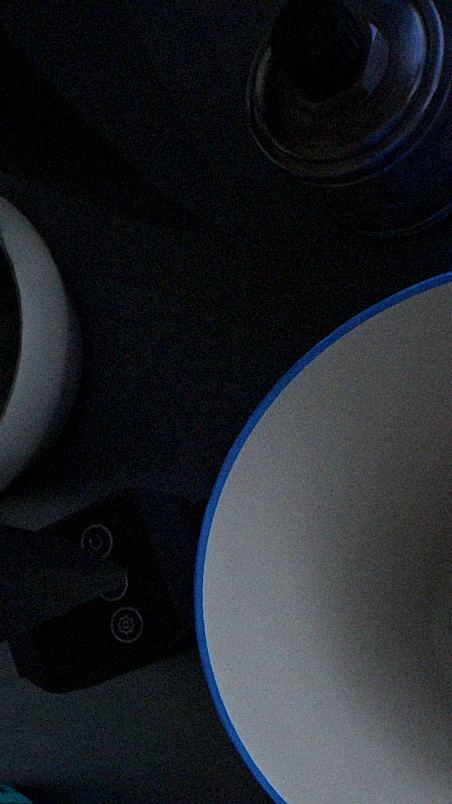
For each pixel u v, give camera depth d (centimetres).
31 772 31.6
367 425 17.6
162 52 28.3
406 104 19.7
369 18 19.8
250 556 17.1
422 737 20.5
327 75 19.3
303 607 18.8
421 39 19.4
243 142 27.1
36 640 25.5
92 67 7.1
